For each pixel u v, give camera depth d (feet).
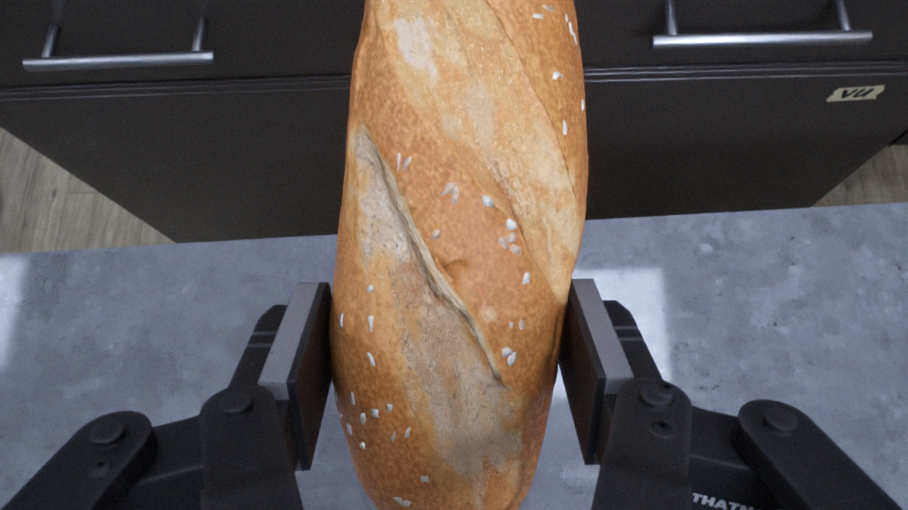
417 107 0.381
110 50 1.764
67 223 4.417
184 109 2.069
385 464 0.419
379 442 0.414
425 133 0.380
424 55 0.392
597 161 2.410
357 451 0.431
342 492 1.373
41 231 4.412
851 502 0.275
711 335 1.425
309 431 0.388
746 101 1.990
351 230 0.414
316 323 0.414
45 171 4.561
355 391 0.415
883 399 1.357
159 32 1.687
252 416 0.324
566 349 0.448
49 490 0.281
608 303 0.449
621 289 1.471
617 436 0.312
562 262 0.423
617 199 2.764
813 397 1.368
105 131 2.214
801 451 0.302
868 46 1.712
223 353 1.487
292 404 0.362
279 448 0.305
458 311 0.391
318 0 1.565
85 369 1.497
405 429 0.404
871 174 4.135
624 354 0.376
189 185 2.660
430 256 0.385
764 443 0.307
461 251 0.384
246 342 1.491
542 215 0.407
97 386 1.482
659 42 1.509
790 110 2.038
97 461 0.297
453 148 0.382
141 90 1.972
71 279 1.572
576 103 0.411
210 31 1.683
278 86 1.947
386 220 0.400
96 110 2.077
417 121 0.381
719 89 1.927
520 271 0.392
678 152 2.331
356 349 0.410
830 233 1.479
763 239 1.486
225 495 0.260
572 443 1.373
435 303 0.397
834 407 1.359
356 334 0.408
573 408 0.426
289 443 0.359
